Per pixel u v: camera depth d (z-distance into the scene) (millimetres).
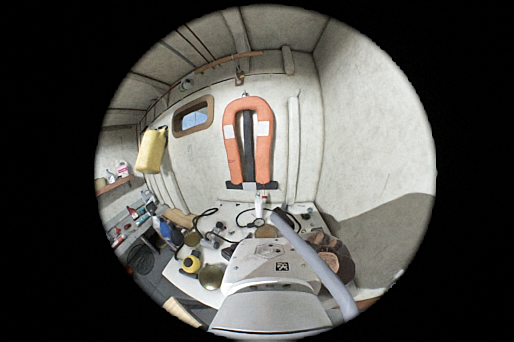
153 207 567
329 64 165
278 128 429
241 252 83
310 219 410
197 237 265
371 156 151
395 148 69
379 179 125
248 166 475
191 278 106
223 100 382
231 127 380
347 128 236
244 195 574
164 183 627
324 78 252
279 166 496
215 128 441
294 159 433
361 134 176
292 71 277
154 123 405
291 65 254
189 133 445
